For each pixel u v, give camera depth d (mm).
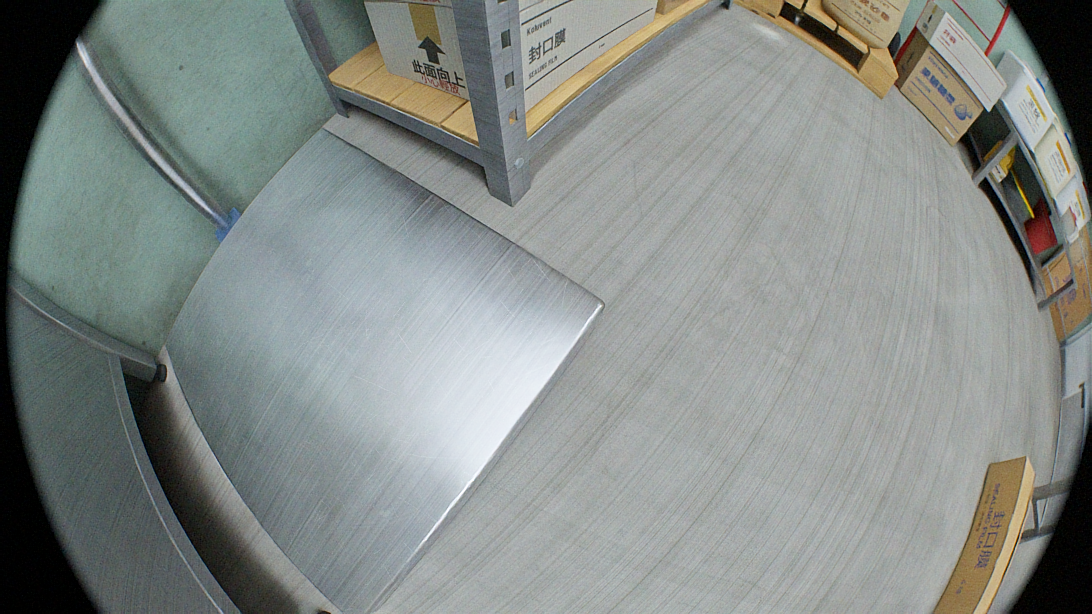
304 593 308
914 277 475
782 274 467
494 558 350
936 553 279
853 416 396
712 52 655
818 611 295
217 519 326
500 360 346
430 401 332
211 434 303
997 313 453
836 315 447
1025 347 410
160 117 233
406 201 404
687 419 404
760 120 576
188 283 443
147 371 342
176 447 356
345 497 296
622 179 512
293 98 466
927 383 405
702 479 380
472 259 379
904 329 439
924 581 260
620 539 359
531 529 363
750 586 327
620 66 490
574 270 464
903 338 434
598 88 482
